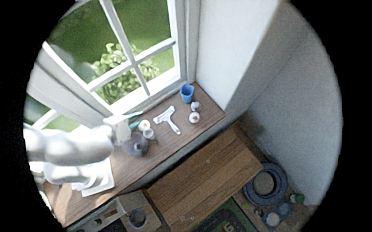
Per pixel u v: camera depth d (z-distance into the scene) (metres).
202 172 1.140
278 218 1.370
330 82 0.631
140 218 1.054
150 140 0.716
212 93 0.757
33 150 0.247
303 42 0.654
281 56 0.602
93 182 0.568
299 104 0.905
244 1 0.311
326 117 0.762
